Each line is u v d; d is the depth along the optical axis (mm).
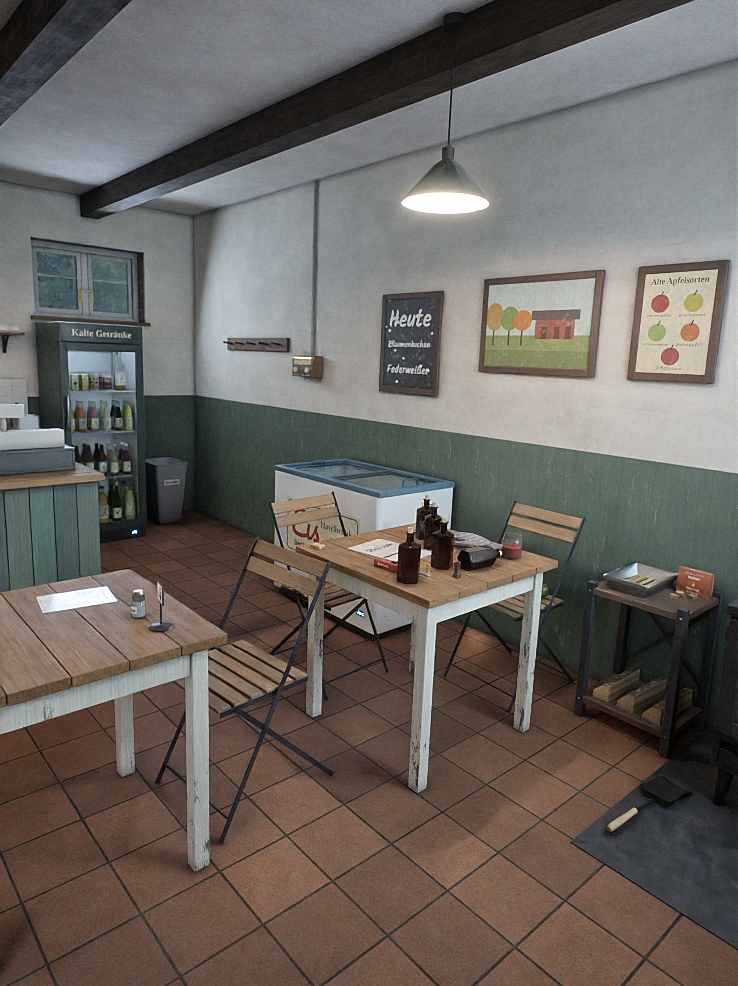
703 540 2791
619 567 3092
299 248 4739
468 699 3007
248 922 1784
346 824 2172
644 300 2869
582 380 3149
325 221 4490
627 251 2926
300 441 4947
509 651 3487
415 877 1961
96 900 1836
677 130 2720
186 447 6199
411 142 3657
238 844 2066
